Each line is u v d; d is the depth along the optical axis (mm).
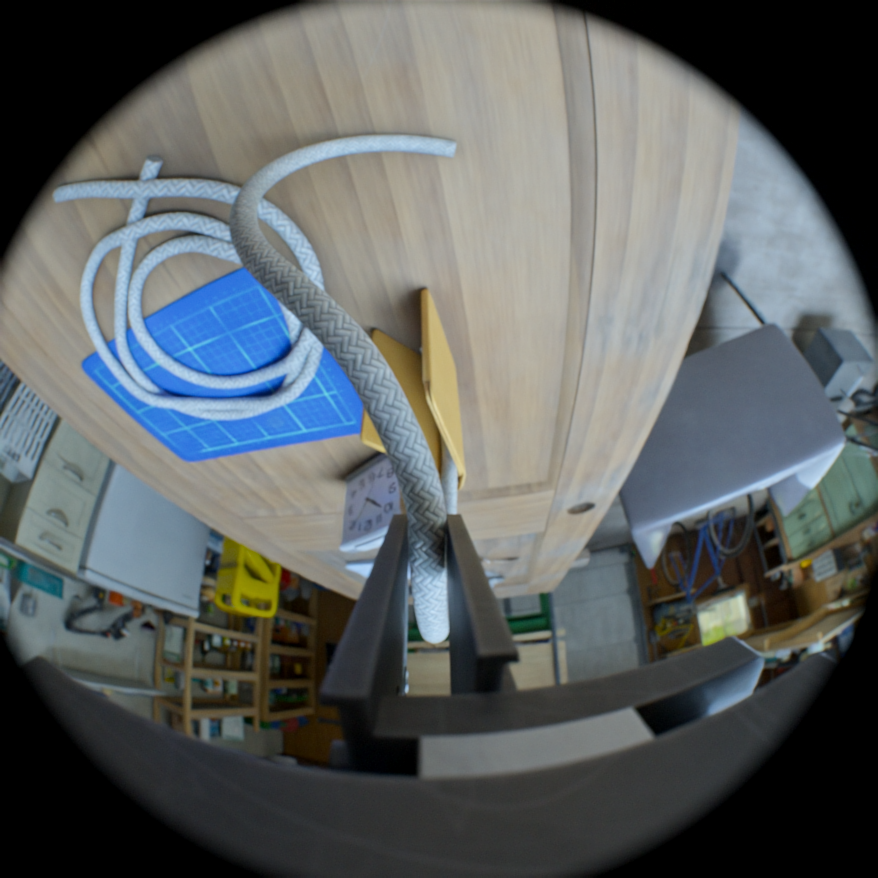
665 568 3056
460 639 55
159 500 1838
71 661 1157
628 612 3119
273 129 137
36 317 196
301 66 105
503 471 481
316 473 474
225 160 147
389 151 159
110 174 124
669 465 768
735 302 948
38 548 917
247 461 445
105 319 227
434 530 94
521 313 267
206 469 463
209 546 2483
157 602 1597
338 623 3747
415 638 2146
